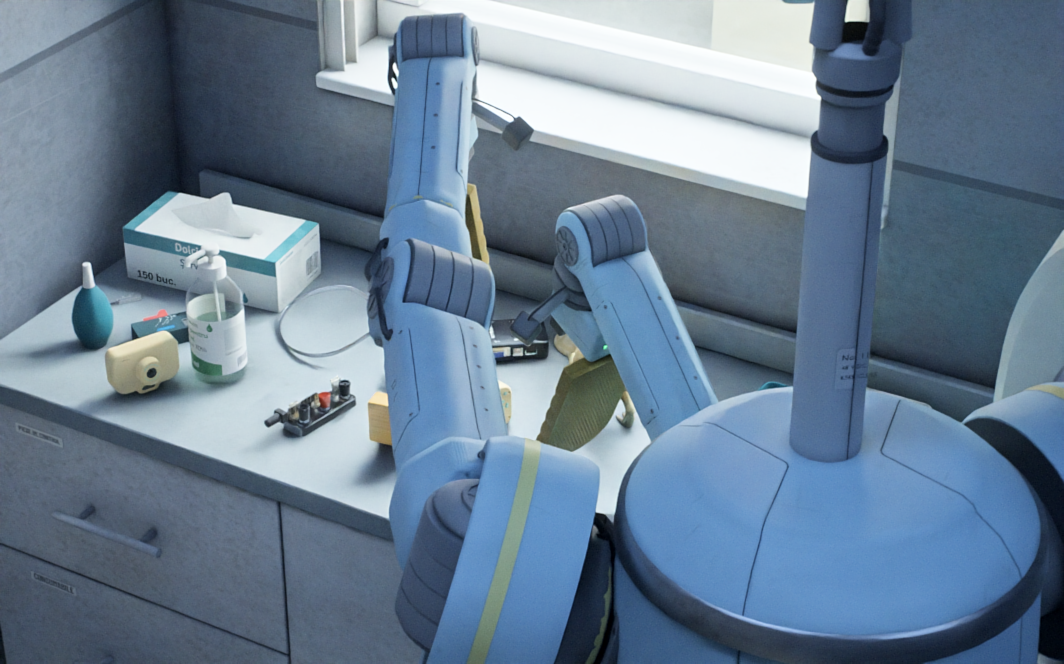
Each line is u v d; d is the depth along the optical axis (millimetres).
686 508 1515
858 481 1522
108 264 2982
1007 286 2490
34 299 2859
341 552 2484
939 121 2437
